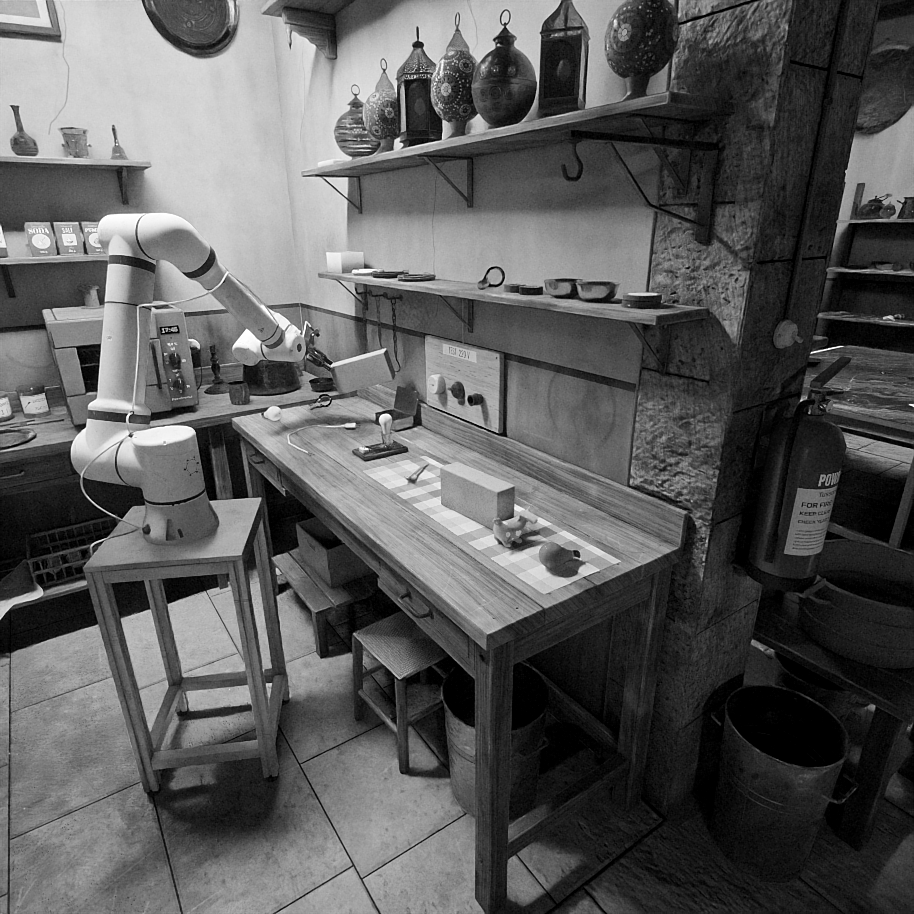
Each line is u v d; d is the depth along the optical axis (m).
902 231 4.674
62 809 1.801
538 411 1.815
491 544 1.492
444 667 2.352
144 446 1.559
